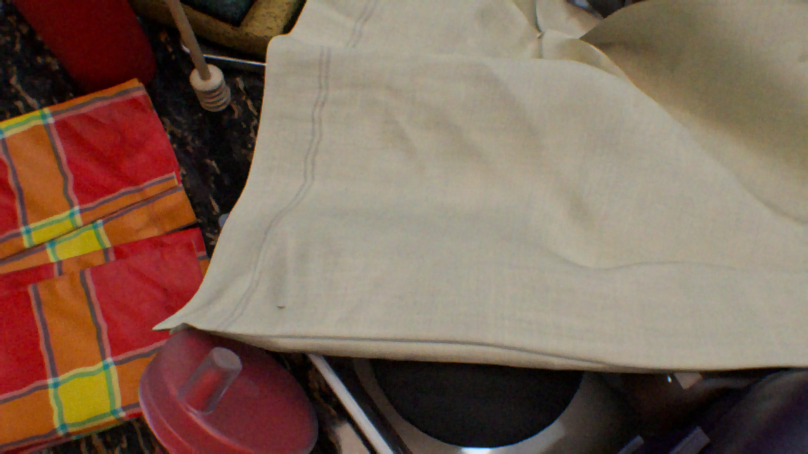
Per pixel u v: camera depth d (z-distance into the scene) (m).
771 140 0.322
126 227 0.356
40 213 0.359
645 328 0.224
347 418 0.336
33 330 0.334
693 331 0.228
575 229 0.279
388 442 0.243
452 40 0.337
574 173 0.289
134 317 0.340
